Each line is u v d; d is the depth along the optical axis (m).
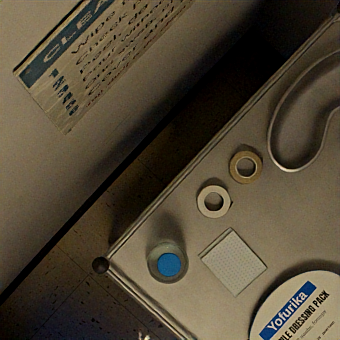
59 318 2.242
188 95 2.196
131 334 2.271
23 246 1.714
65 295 2.242
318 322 1.420
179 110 2.267
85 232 2.246
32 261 2.133
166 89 1.690
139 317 2.273
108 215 2.253
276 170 1.438
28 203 1.298
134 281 1.409
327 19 1.445
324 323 1.422
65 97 0.866
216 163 1.423
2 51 0.582
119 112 1.373
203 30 1.434
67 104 0.905
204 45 1.628
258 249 1.438
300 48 1.438
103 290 2.257
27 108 0.791
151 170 2.267
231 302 1.433
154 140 2.265
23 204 1.261
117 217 2.257
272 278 1.442
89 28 0.716
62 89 0.822
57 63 0.719
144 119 1.794
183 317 1.422
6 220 1.236
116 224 2.257
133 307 2.270
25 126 0.847
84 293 2.250
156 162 2.268
